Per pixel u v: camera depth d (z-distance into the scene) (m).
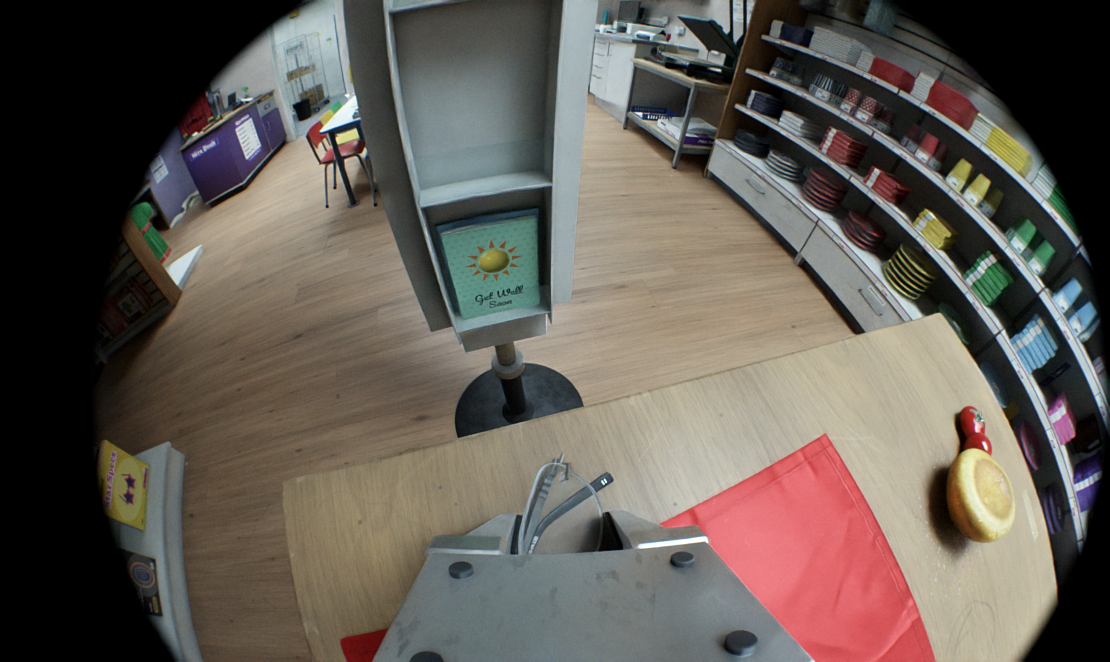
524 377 1.193
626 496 0.168
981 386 0.242
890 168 1.227
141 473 0.629
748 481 0.175
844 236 1.420
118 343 1.005
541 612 0.064
